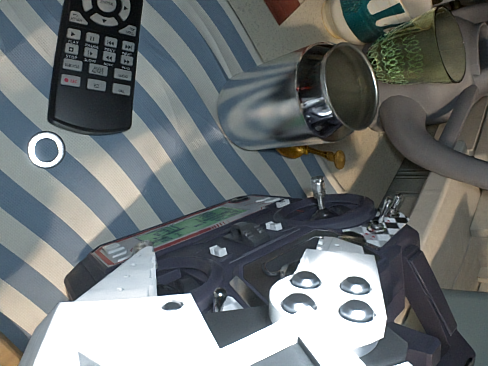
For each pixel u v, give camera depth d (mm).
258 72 235
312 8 351
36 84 203
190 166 267
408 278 157
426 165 279
